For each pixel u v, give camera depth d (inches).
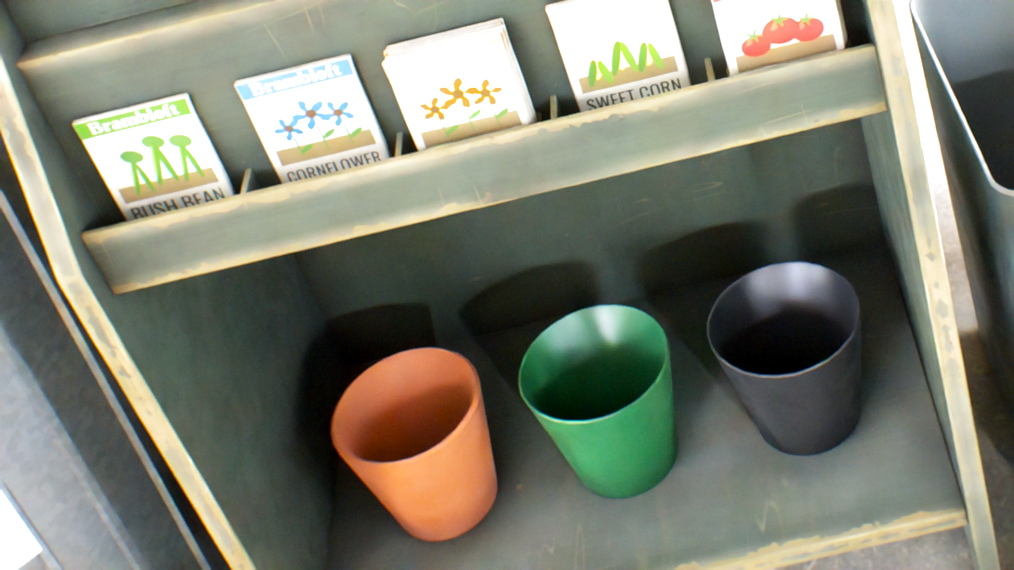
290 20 42.34
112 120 43.25
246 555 49.76
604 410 58.60
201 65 42.84
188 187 44.70
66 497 50.95
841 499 53.90
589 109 44.55
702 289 63.61
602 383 58.19
